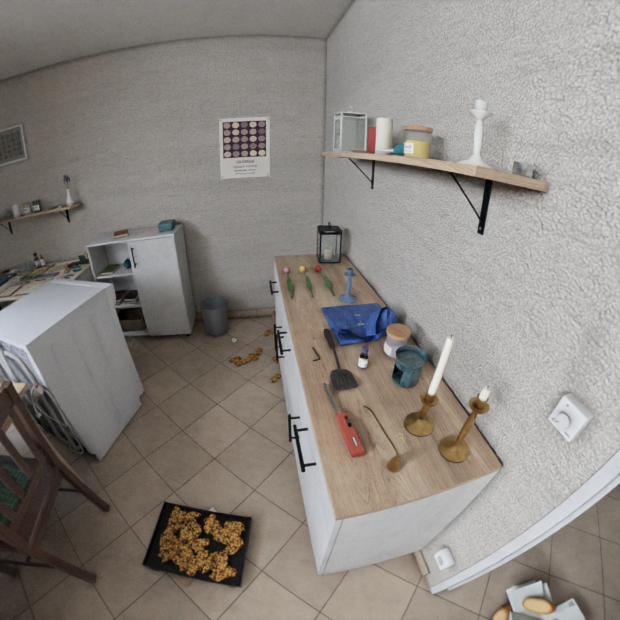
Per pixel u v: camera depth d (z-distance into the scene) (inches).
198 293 104.73
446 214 32.99
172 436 62.87
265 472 56.54
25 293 63.57
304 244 102.63
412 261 43.05
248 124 79.89
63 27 39.55
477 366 29.18
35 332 39.69
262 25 58.97
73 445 51.16
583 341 15.93
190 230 93.27
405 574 36.32
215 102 74.60
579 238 15.73
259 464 58.28
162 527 41.67
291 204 95.04
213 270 101.58
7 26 31.49
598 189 13.46
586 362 15.61
